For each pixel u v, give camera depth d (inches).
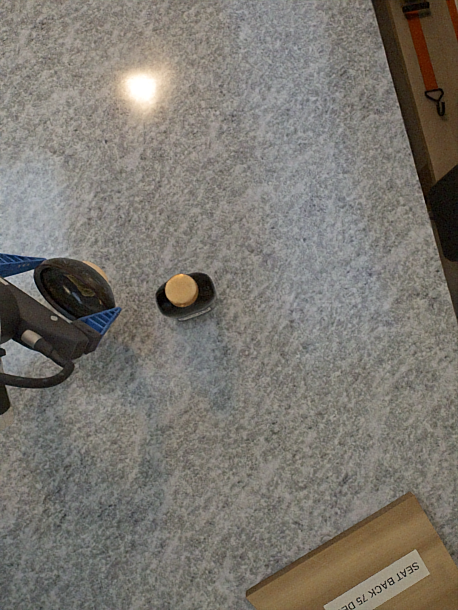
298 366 26.71
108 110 28.58
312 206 27.88
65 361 17.66
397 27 45.98
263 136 28.40
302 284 27.30
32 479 25.91
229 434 26.24
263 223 27.74
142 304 27.12
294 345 26.86
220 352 26.80
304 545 25.53
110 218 27.74
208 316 27.05
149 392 26.51
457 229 38.30
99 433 26.22
